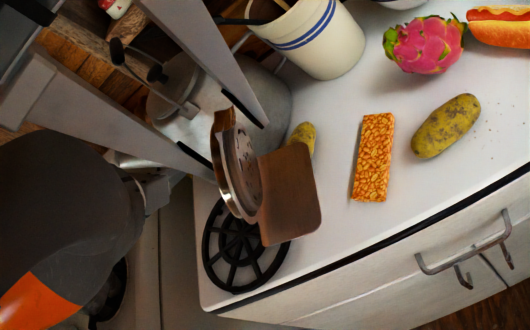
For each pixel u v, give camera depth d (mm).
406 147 462
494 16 377
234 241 583
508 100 382
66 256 227
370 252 467
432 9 503
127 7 621
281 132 605
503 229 510
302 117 607
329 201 513
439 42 401
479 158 389
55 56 817
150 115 586
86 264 241
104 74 894
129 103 987
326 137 558
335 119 559
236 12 812
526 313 928
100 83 915
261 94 576
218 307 580
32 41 96
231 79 158
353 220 477
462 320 1072
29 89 99
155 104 580
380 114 490
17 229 176
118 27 638
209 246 641
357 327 884
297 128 560
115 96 959
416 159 446
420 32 400
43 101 107
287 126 612
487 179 374
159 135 155
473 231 482
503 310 988
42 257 187
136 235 354
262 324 911
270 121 588
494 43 396
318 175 543
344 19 521
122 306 757
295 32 504
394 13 553
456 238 490
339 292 597
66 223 206
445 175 412
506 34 371
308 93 618
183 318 741
